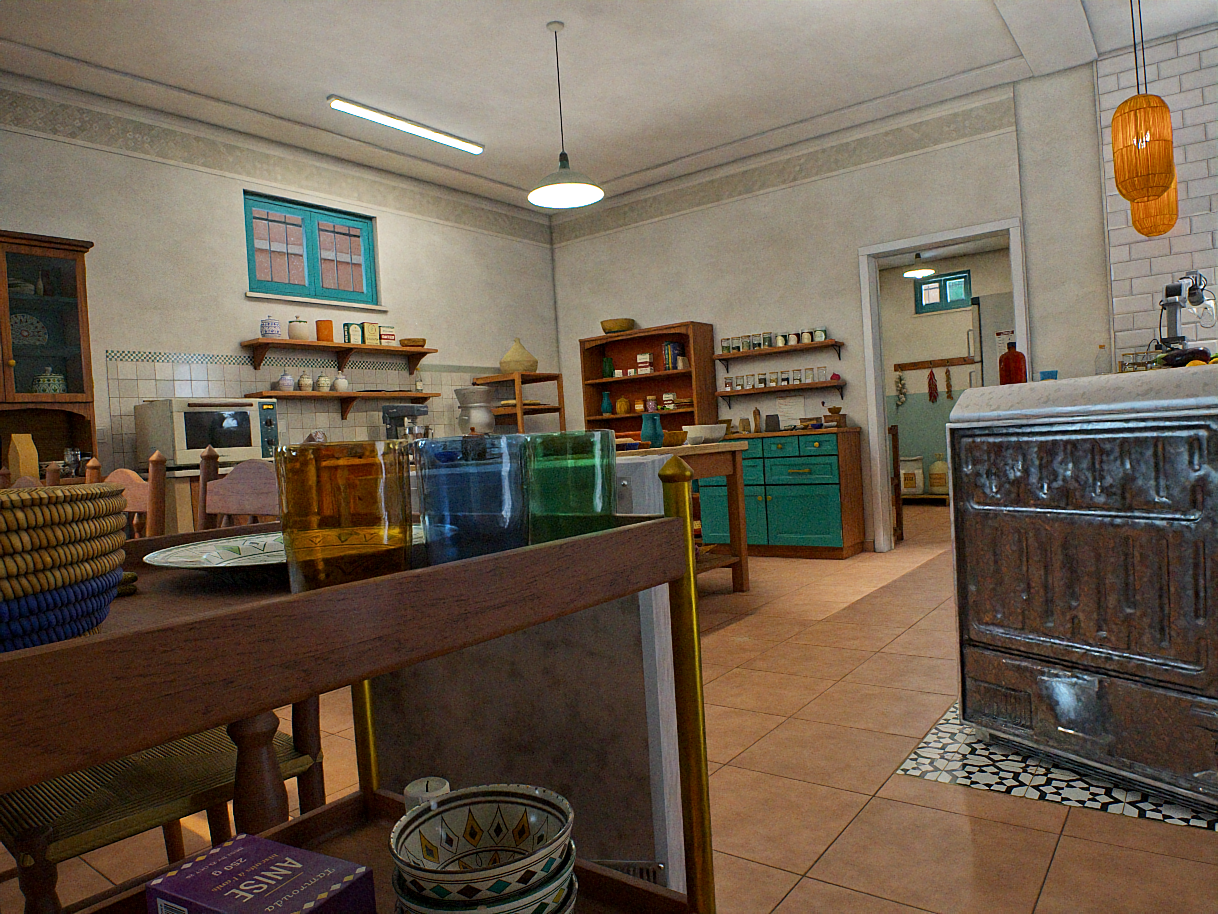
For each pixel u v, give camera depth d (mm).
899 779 1961
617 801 1186
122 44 3756
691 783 585
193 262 4603
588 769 1192
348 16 3691
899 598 4010
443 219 6140
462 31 3908
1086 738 1857
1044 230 4792
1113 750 1819
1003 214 4895
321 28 3777
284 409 5037
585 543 490
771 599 4199
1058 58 4506
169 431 3991
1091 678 1854
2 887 1666
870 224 5407
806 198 5673
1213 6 3993
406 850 585
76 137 4111
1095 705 1840
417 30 3866
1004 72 4669
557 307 7155
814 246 5660
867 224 5419
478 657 1215
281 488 414
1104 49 4460
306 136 4998
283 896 598
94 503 332
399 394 5493
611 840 1190
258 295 4895
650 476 1223
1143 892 1406
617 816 1187
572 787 1198
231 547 676
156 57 3910
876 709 2464
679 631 583
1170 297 3191
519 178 6163
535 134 5302
